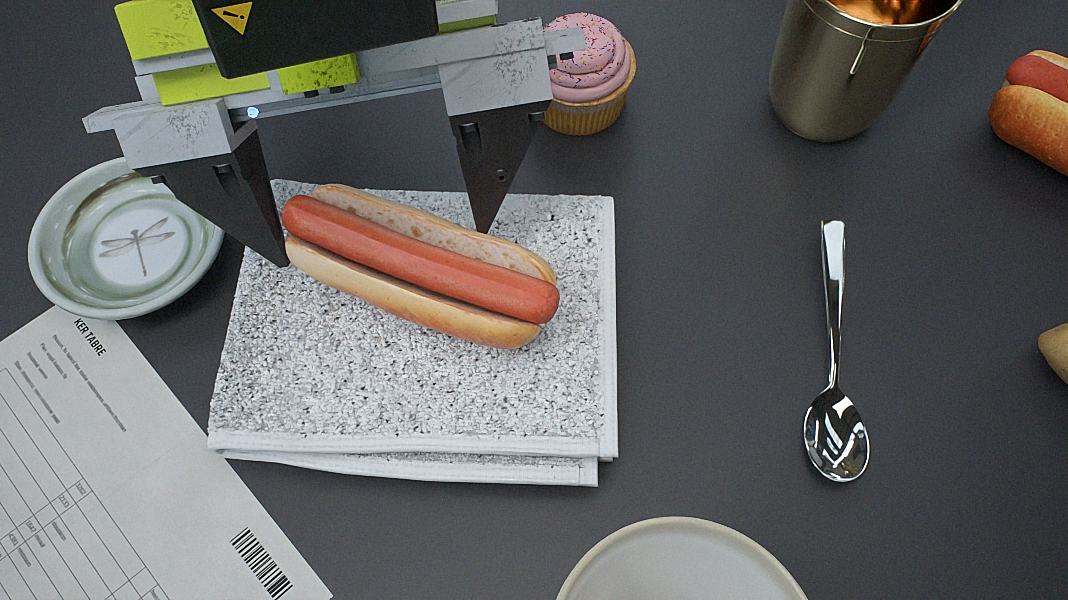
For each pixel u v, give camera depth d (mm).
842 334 429
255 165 369
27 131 487
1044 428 407
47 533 381
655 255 450
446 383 383
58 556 376
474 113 339
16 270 444
